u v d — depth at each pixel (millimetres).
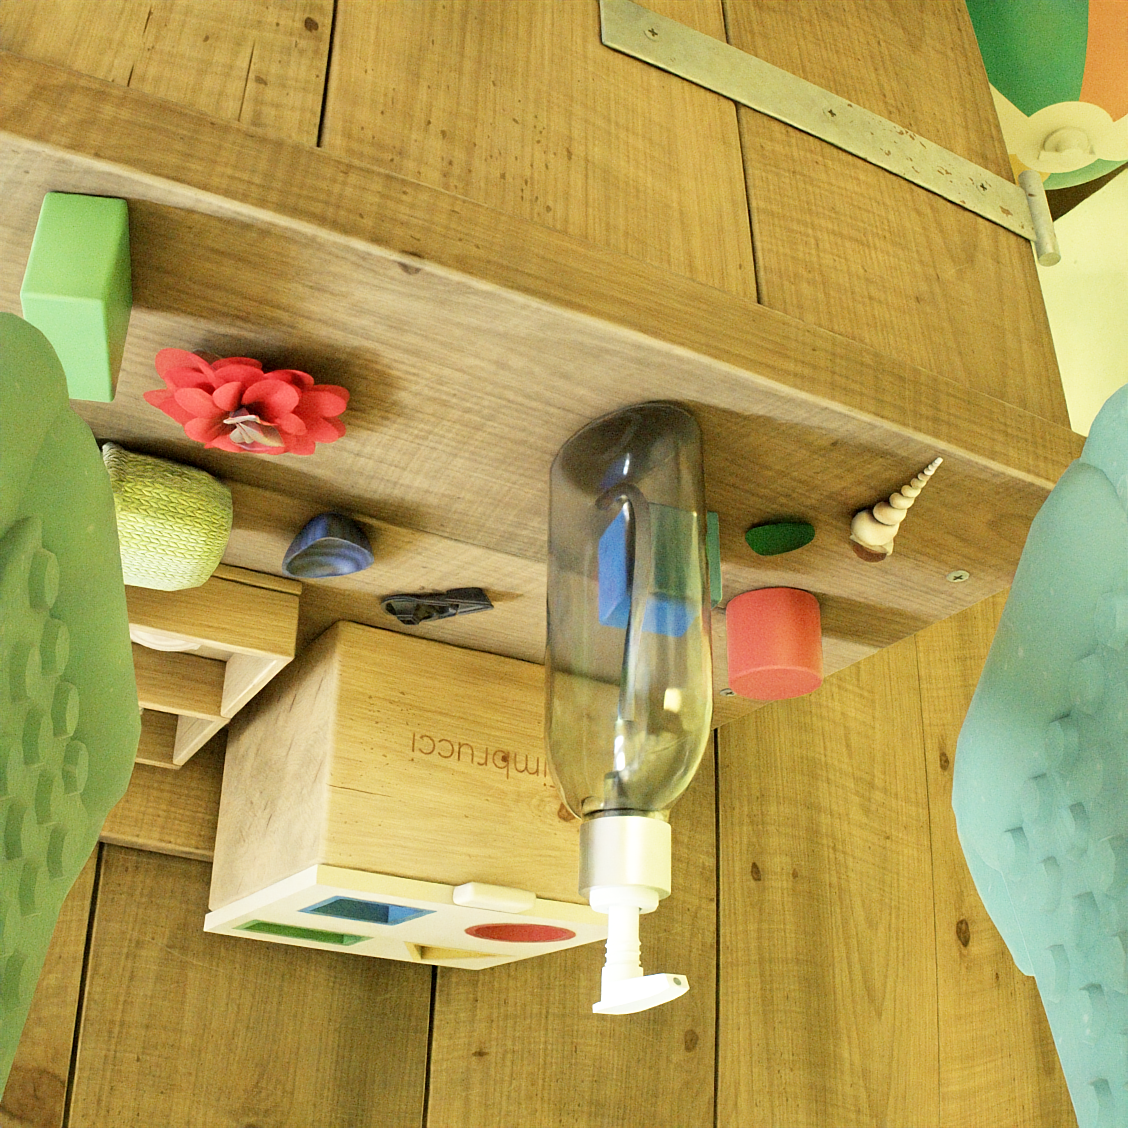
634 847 366
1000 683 70
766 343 405
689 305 399
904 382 425
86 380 365
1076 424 1159
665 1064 769
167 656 614
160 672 610
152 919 695
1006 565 491
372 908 593
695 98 459
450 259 369
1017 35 821
